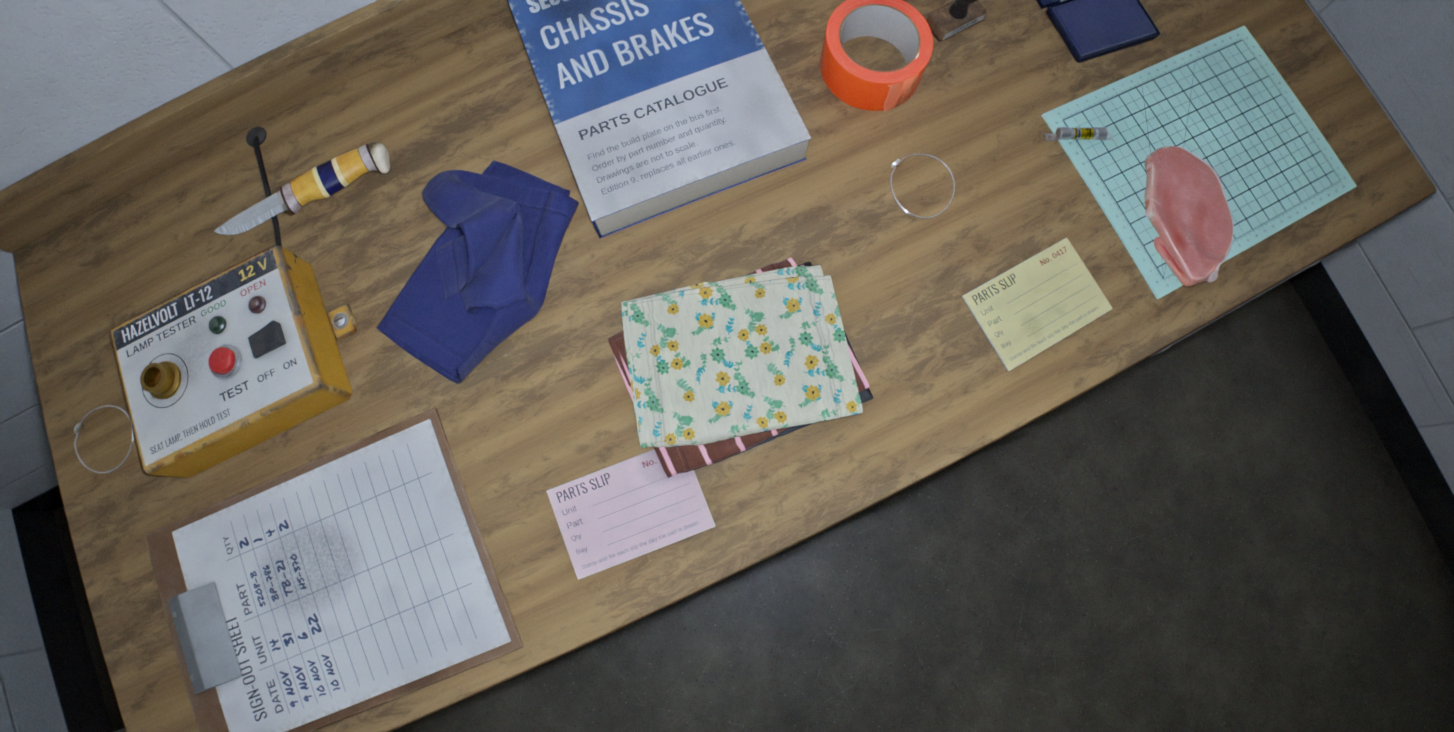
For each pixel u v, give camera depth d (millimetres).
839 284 673
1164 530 1362
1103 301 668
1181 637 1317
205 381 588
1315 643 1310
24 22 508
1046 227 687
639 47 680
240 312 602
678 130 660
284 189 666
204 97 642
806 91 717
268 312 602
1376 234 1235
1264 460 1391
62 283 673
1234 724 1279
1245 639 1314
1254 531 1360
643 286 672
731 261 677
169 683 590
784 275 659
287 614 601
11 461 1106
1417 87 1051
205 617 593
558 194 669
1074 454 1395
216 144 703
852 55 726
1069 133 691
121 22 555
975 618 1328
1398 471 1382
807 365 637
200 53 627
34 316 665
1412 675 1293
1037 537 1360
